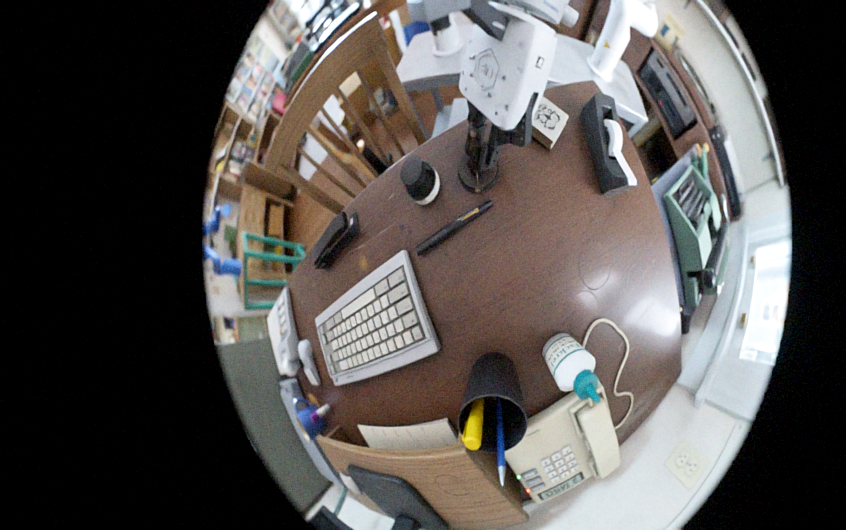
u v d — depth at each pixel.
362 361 0.211
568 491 0.187
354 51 0.188
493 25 0.097
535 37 0.100
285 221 1.046
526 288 0.254
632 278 0.254
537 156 0.277
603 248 0.260
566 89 0.297
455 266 0.258
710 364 0.130
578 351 0.177
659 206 0.351
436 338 0.236
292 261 0.678
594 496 0.138
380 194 0.272
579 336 0.245
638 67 0.637
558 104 0.291
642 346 0.238
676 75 0.384
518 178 0.273
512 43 0.112
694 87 0.306
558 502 0.169
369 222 0.267
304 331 0.236
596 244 0.261
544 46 0.107
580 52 0.472
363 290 0.235
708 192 0.286
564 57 0.464
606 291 0.252
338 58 0.172
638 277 0.253
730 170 0.246
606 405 0.176
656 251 0.258
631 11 0.185
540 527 0.119
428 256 0.260
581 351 0.176
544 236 0.263
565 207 0.268
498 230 0.264
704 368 0.151
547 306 0.251
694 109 0.365
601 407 0.174
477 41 0.132
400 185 0.274
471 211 0.257
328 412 0.209
